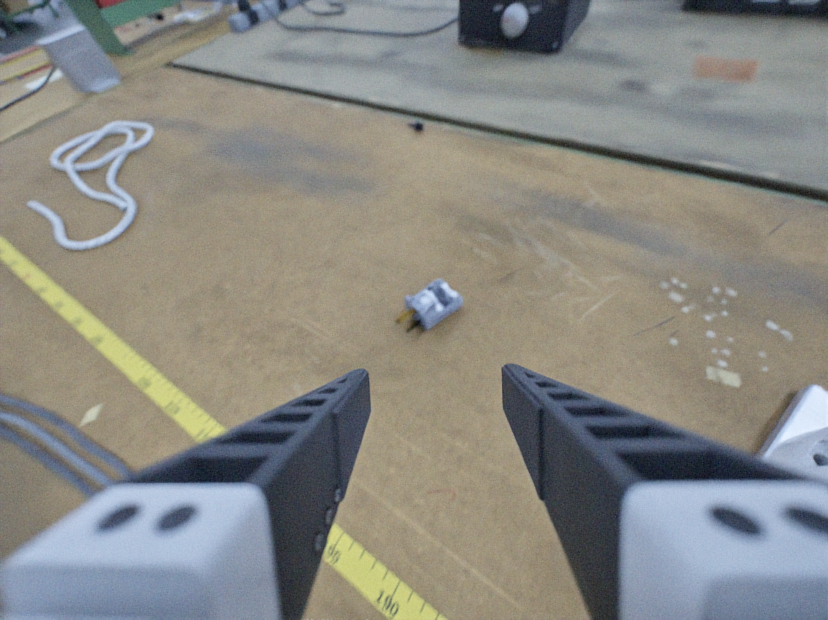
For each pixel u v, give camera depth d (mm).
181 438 302
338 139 569
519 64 652
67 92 857
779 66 540
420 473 263
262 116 651
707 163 429
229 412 310
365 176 499
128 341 372
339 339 342
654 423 59
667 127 482
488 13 653
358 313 358
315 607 224
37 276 453
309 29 913
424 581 225
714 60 575
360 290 375
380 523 247
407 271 383
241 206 491
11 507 284
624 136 482
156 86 809
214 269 422
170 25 1114
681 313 315
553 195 428
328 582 231
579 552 57
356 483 264
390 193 469
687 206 391
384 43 798
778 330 295
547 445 71
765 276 326
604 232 383
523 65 647
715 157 434
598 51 645
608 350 303
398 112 622
